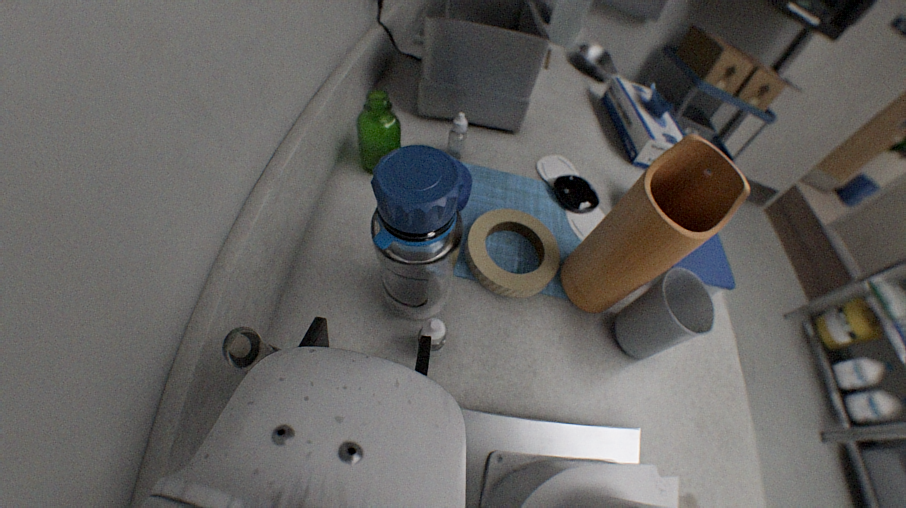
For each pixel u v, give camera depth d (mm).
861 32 822
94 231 107
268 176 266
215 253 219
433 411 79
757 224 1916
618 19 1295
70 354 96
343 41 384
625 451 247
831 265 1837
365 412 69
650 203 216
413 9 705
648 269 248
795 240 1916
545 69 664
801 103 1224
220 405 203
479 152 461
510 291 326
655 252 230
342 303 317
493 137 485
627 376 303
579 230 398
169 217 161
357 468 56
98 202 107
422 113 475
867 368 927
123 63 102
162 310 163
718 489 233
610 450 248
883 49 835
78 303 101
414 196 173
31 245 77
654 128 471
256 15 192
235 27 174
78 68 81
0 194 63
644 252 237
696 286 268
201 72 158
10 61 57
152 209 146
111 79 98
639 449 248
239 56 191
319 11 290
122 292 129
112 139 108
